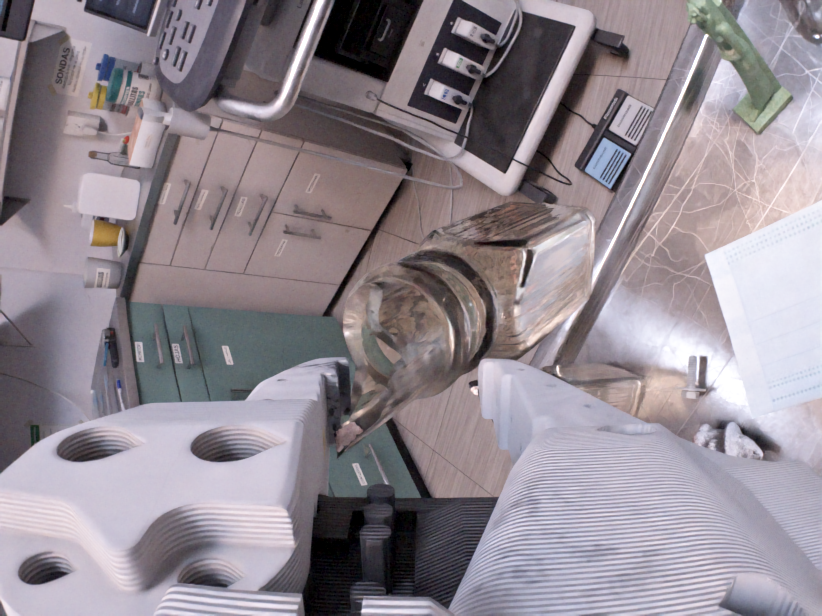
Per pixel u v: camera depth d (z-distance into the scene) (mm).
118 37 1561
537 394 83
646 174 323
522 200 1562
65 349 1852
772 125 272
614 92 1337
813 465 244
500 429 96
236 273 1889
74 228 1980
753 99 260
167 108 1438
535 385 87
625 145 1267
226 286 1909
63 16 1425
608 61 1352
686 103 306
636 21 1284
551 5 1266
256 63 1164
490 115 1397
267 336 1820
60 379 1756
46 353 1793
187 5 928
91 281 1653
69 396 1732
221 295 1929
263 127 1552
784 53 264
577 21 1202
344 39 1307
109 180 1529
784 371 260
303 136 1644
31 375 1697
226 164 1566
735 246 287
